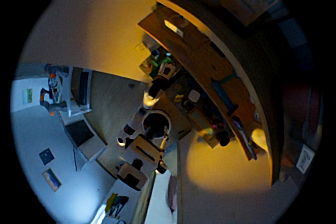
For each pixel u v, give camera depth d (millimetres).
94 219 645
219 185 521
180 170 1036
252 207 172
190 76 842
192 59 403
